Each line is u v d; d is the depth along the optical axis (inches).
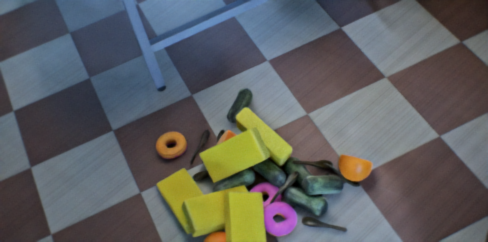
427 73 87.98
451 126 81.84
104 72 98.73
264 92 90.72
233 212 73.40
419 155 79.89
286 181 78.51
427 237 72.83
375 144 82.01
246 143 77.78
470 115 82.43
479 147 79.17
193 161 85.17
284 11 100.69
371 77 89.23
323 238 74.90
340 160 77.75
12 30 109.00
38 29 108.02
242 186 78.00
